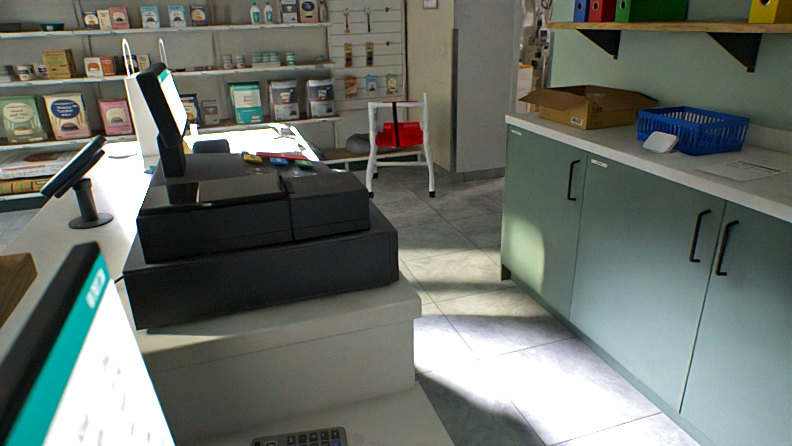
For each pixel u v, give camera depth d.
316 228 0.832
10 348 0.252
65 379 0.267
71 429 0.260
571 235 2.139
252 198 0.865
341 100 5.000
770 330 1.363
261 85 4.727
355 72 4.950
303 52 4.742
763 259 1.354
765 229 1.338
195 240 0.778
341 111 5.037
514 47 4.190
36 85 4.192
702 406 1.613
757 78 1.778
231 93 4.360
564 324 2.382
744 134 1.723
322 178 0.899
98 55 4.254
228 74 4.609
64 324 0.282
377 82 5.049
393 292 0.885
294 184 0.872
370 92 4.953
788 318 1.313
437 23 4.270
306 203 0.813
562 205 2.169
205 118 4.466
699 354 1.596
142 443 0.364
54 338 0.267
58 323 0.276
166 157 0.916
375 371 0.887
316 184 0.868
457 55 4.075
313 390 0.860
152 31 4.048
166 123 0.848
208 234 0.781
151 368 0.755
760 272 1.367
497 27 4.100
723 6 1.859
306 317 0.819
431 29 4.406
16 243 1.133
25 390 0.227
